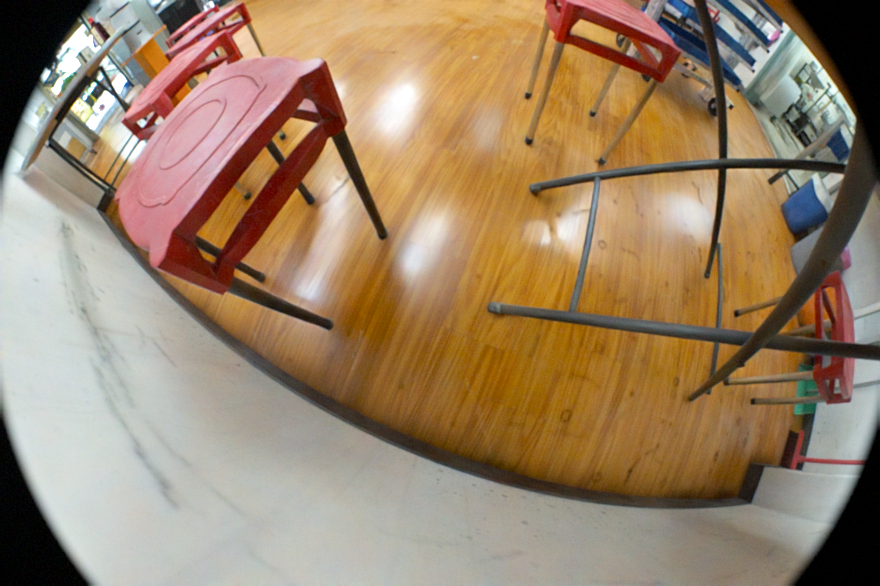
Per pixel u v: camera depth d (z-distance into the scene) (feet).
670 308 2.037
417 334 2.024
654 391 1.863
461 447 1.820
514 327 2.027
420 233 2.216
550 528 0.983
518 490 1.457
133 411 0.451
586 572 0.598
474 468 1.614
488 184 2.328
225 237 2.263
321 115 0.944
